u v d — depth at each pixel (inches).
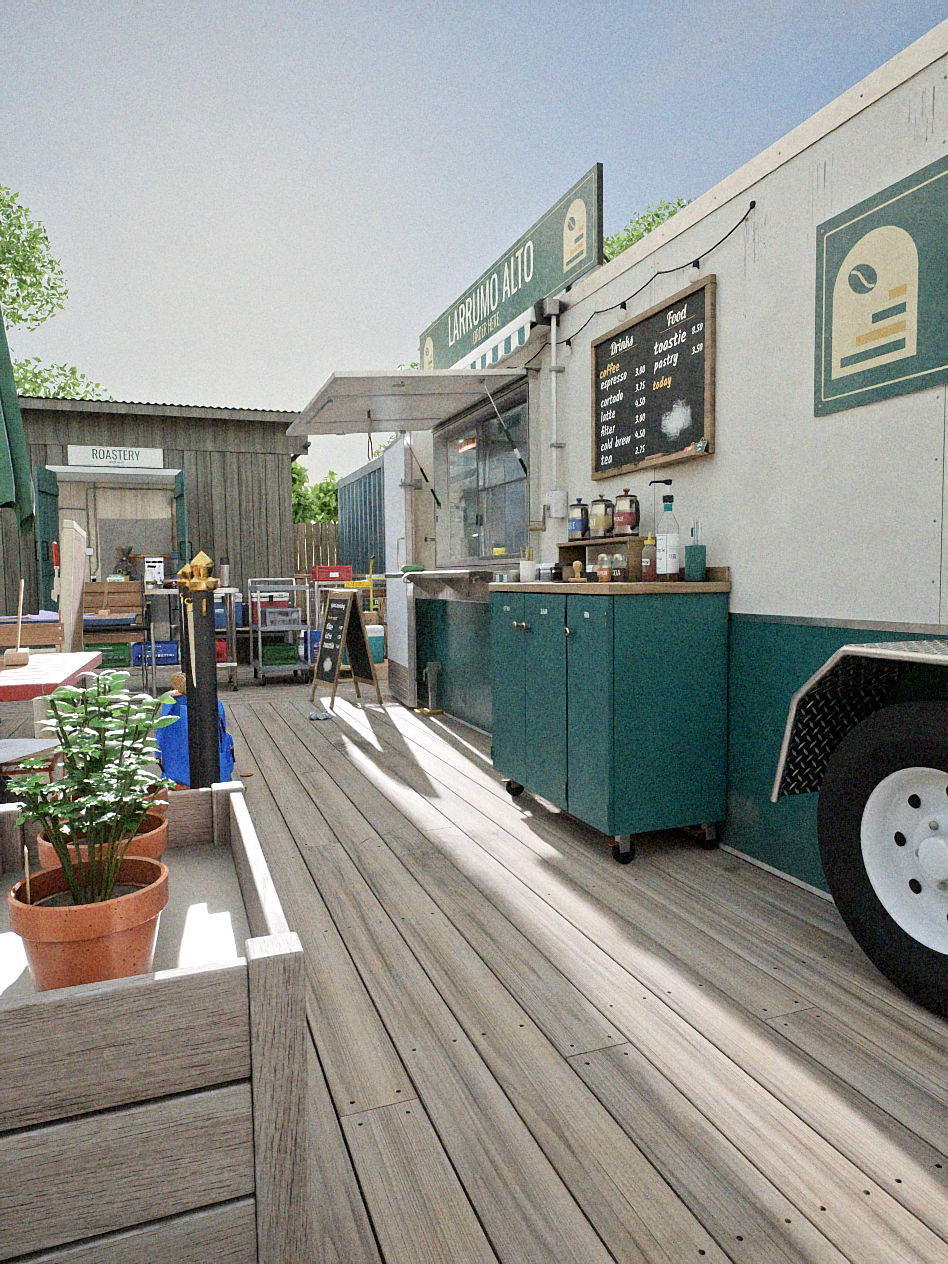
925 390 76.95
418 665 237.99
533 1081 59.03
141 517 449.99
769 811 99.28
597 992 71.50
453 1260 43.63
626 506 119.79
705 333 106.01
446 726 199.90
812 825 92.64
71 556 103.00
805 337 90.98
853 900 73.54
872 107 81.41
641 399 121.46
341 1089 58.40
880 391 81.38
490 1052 62.70
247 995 26.11
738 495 102.58
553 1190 48.51
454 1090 58.09
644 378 120.50
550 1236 45.14
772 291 95.59
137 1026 24.96
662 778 102.52
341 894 94.42
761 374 97.85
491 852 108.15
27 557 324.24
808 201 89.82
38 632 96.88
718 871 100.13
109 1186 24.94
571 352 142.73
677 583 101.15
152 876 31.04
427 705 231.20
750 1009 68.41
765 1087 58.13
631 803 101.12
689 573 106.46
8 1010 23.67
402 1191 48.58
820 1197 47.71
